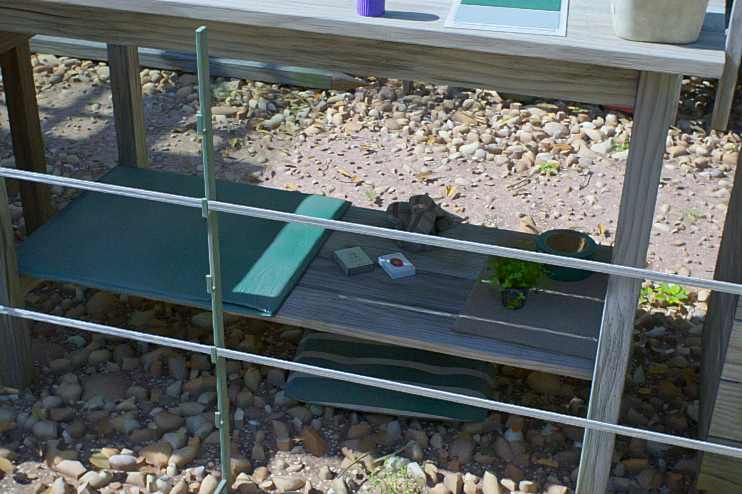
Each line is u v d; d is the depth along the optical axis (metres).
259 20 1.362
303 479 1.718
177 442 1.758
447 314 1.708
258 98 3.153
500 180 2.687
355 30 1.331
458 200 2.581
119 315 2.129
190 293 1.735
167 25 1.462
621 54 1.250
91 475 1.693
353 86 3.189
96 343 2.017
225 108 3.056
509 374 1.984
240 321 2.121
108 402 1.864
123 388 1.908
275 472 1.731
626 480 1.711
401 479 1.707
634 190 1.366
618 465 1.748
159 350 1.994
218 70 3.281
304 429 1.795
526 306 1.728
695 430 1.852
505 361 1.615
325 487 1.702
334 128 2.976
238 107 3.122
